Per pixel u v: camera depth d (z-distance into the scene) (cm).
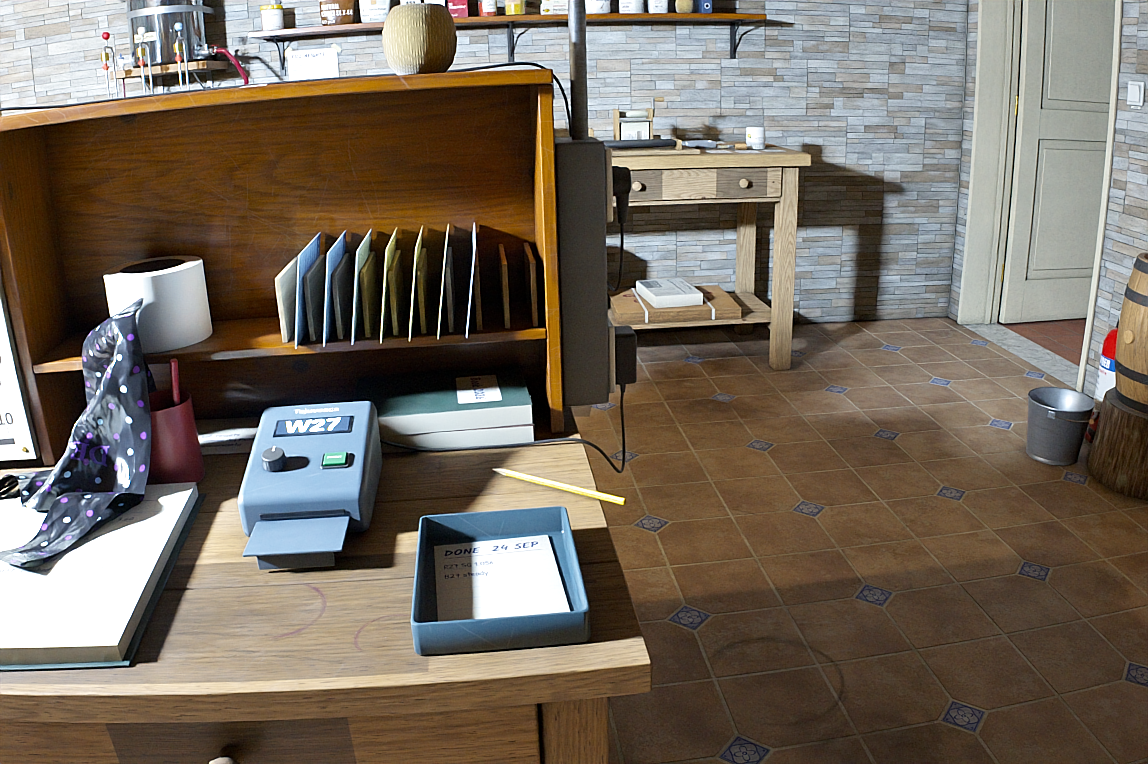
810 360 365.0
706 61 370.6
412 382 110.3
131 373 85.6
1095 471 249.7
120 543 77.6
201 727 64.1
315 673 63.2
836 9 368.5
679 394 331.3
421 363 114.5
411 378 111.8
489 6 338.8
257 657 64.9
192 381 111.5
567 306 102.5
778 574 211.8
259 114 101.6
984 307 409.4
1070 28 364.6
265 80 351.3
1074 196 393.2
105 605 67.8
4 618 65.0
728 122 380.8
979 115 377.2
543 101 92.3
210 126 101.3
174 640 66.7
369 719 65.4
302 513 80.8
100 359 93.0
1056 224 396.4
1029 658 173.6
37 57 333.9
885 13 371.3
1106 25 366.9
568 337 103.7
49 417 98.4
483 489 92.1
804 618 193.9
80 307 106.3
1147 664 166.6
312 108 102.2
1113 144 287.7
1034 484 249.8
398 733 66.1
